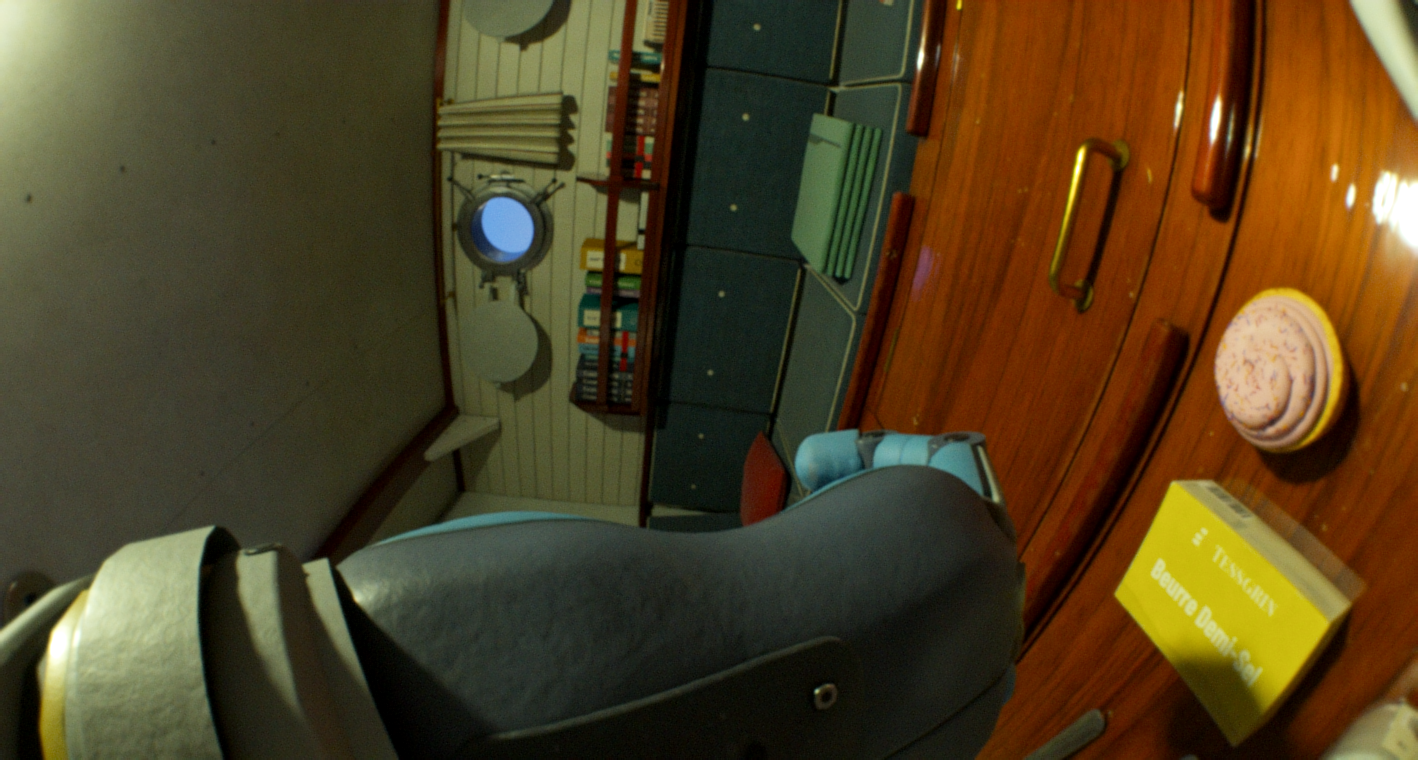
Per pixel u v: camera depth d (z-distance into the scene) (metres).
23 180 0.320
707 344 1.959
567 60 1.527
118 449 0.625
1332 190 0.088
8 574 0.334
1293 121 0.100
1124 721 0.186
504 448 2.251
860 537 0.056
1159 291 0.204
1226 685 0.110
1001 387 0.353
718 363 1.992
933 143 0.449
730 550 0.055
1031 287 0.319
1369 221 0.071
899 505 0.059
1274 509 0.127
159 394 0.731
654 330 1.939
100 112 0.438
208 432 0.887
